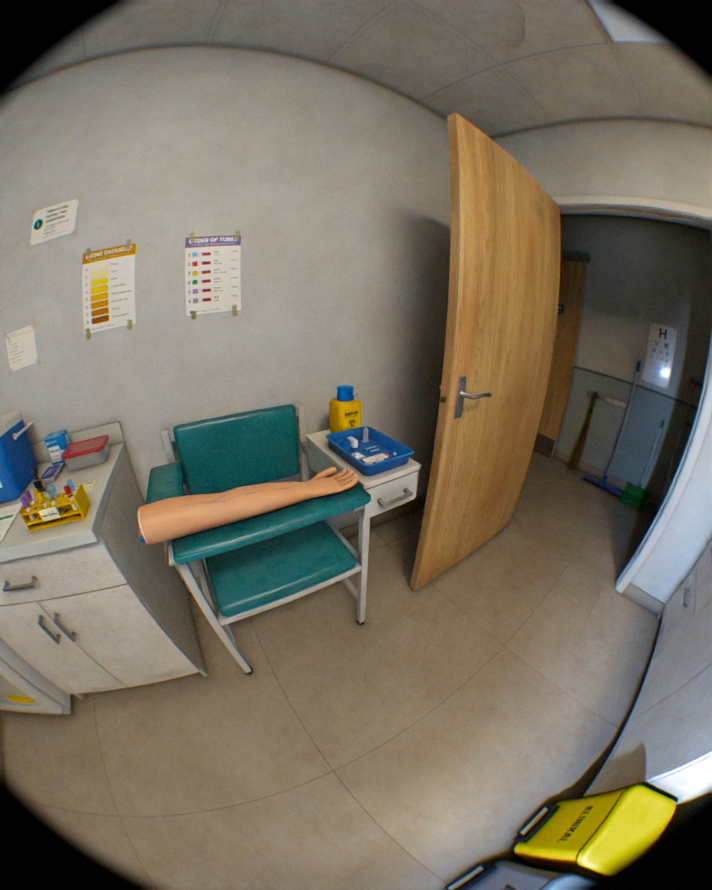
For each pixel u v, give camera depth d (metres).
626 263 1.568
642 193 0.571
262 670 0.883
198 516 0.548
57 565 0.381
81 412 0.702
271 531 0.625
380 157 0.946
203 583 0.817
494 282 0.866
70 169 0.300
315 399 1.268
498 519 1.629
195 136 0.528
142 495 0.938
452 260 0.763
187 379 0.923
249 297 0.945
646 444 1.840
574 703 0.623
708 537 0.648
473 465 1.176
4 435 0.377
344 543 1.072
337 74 0.600
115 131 0.324
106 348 0.699
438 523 1.179
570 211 0.986
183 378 0.912
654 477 1.788
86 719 0.366
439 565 1.364
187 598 1.114
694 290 1.076
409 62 0.515
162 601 0.732
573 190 0.876
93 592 0.455
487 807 0.321
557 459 2.731
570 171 0.826
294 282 1.018
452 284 0.792
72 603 0.414
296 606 1.219
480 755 0.535
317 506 0.712
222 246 0.808
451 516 1.226
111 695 0.538
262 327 1.019
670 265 1.195
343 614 1.196
